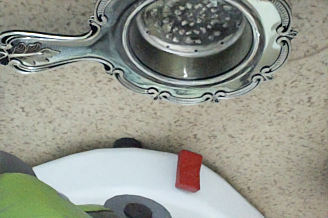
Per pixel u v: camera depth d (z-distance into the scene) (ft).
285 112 1.097
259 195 1.350
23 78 1.046
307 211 1.404
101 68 1.017
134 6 0.822
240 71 0.923
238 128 1.143
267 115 1.106
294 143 1.177
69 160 1.178
